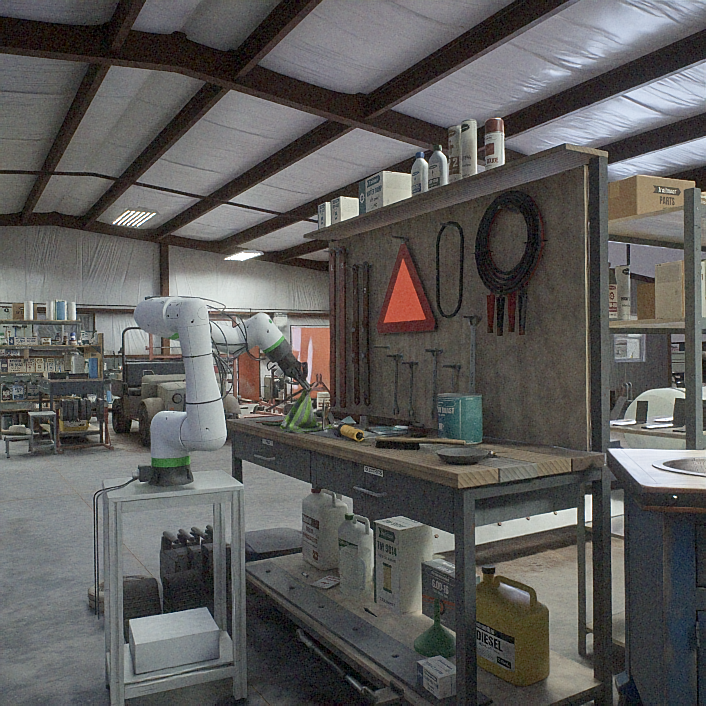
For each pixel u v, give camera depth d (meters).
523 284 2.200
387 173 2.775
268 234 14.493
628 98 6.876
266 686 2.427
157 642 2.244
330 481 2.354
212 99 7.155
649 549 1.590
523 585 2.061
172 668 2.257
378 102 7.273
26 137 8.752
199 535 3.431
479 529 3.743
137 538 4.403
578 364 2.067
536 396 2.218
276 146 9.155
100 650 2.739
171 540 3.338
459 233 2.543
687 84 6.448
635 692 1.870
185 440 2.250
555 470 1.901
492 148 2.298
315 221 12.143
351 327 3.243
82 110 7.429
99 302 14.652
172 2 5.657
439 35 5.961
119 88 7.470
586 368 2.043
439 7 5.459
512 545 4.142
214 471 2.576
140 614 2.896
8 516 5.052
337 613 2.555
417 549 2.609
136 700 2.340
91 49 5.928
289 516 4.946
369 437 2.423
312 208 11.916
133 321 15.014
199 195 11.006
